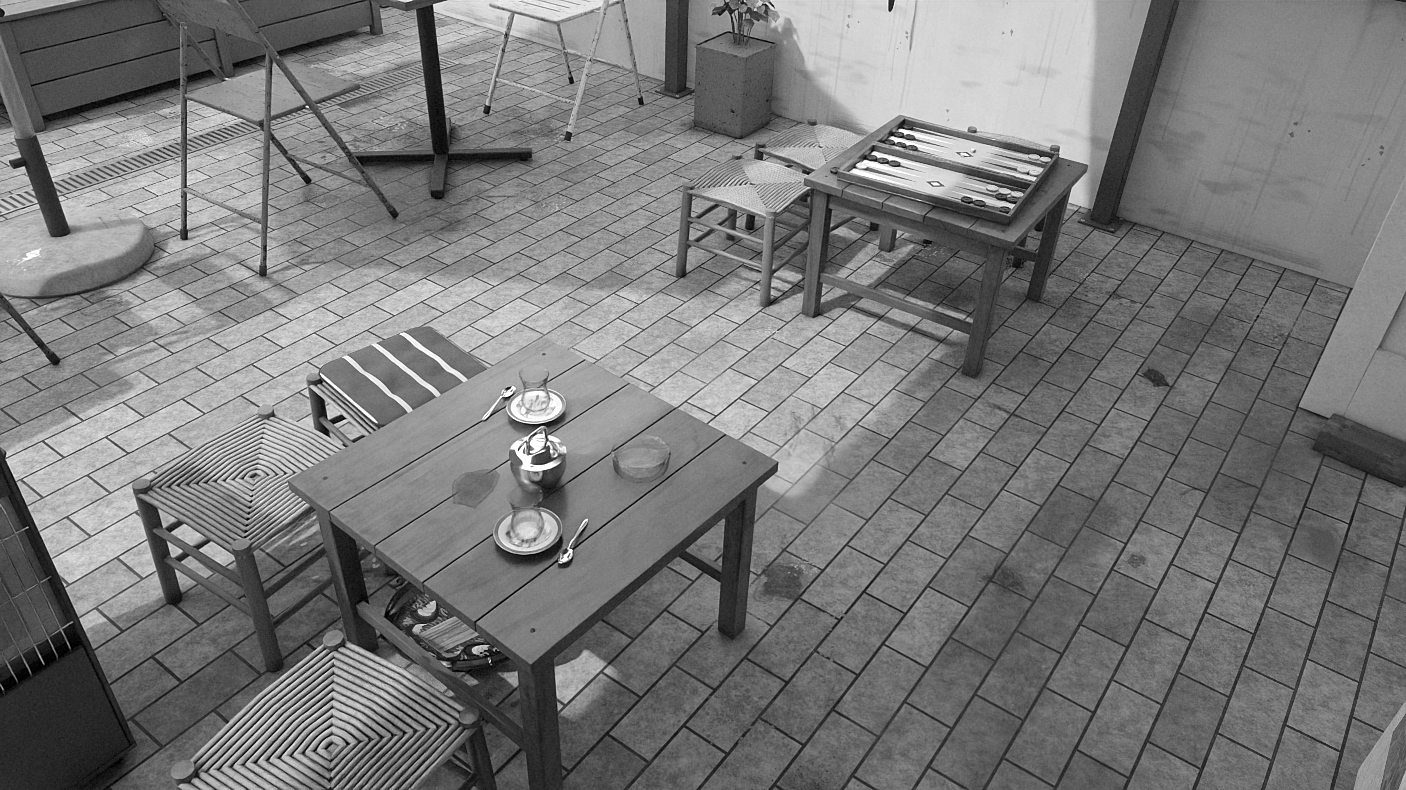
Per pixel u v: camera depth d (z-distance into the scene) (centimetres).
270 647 195.1
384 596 215.0
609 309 308.8
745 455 187.4
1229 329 313.9
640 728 191.7
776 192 308.9
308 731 153.9
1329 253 336.8
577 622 154.5
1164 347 304.2
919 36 385.5
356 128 409.8
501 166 386.7
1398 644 215.6
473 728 156.0
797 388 280.3
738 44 410.3
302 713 156.5
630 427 192.6
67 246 308.8
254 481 198.1
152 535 200.0
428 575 160.9
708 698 197.7
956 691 201.3
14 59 378.7
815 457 257.0
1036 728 195.2
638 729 191.5
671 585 220.7
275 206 353.5
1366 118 313.6
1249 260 350.3
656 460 185.3
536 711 159.7
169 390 268.4
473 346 290.2
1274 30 317.3
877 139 301.4
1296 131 326.3
